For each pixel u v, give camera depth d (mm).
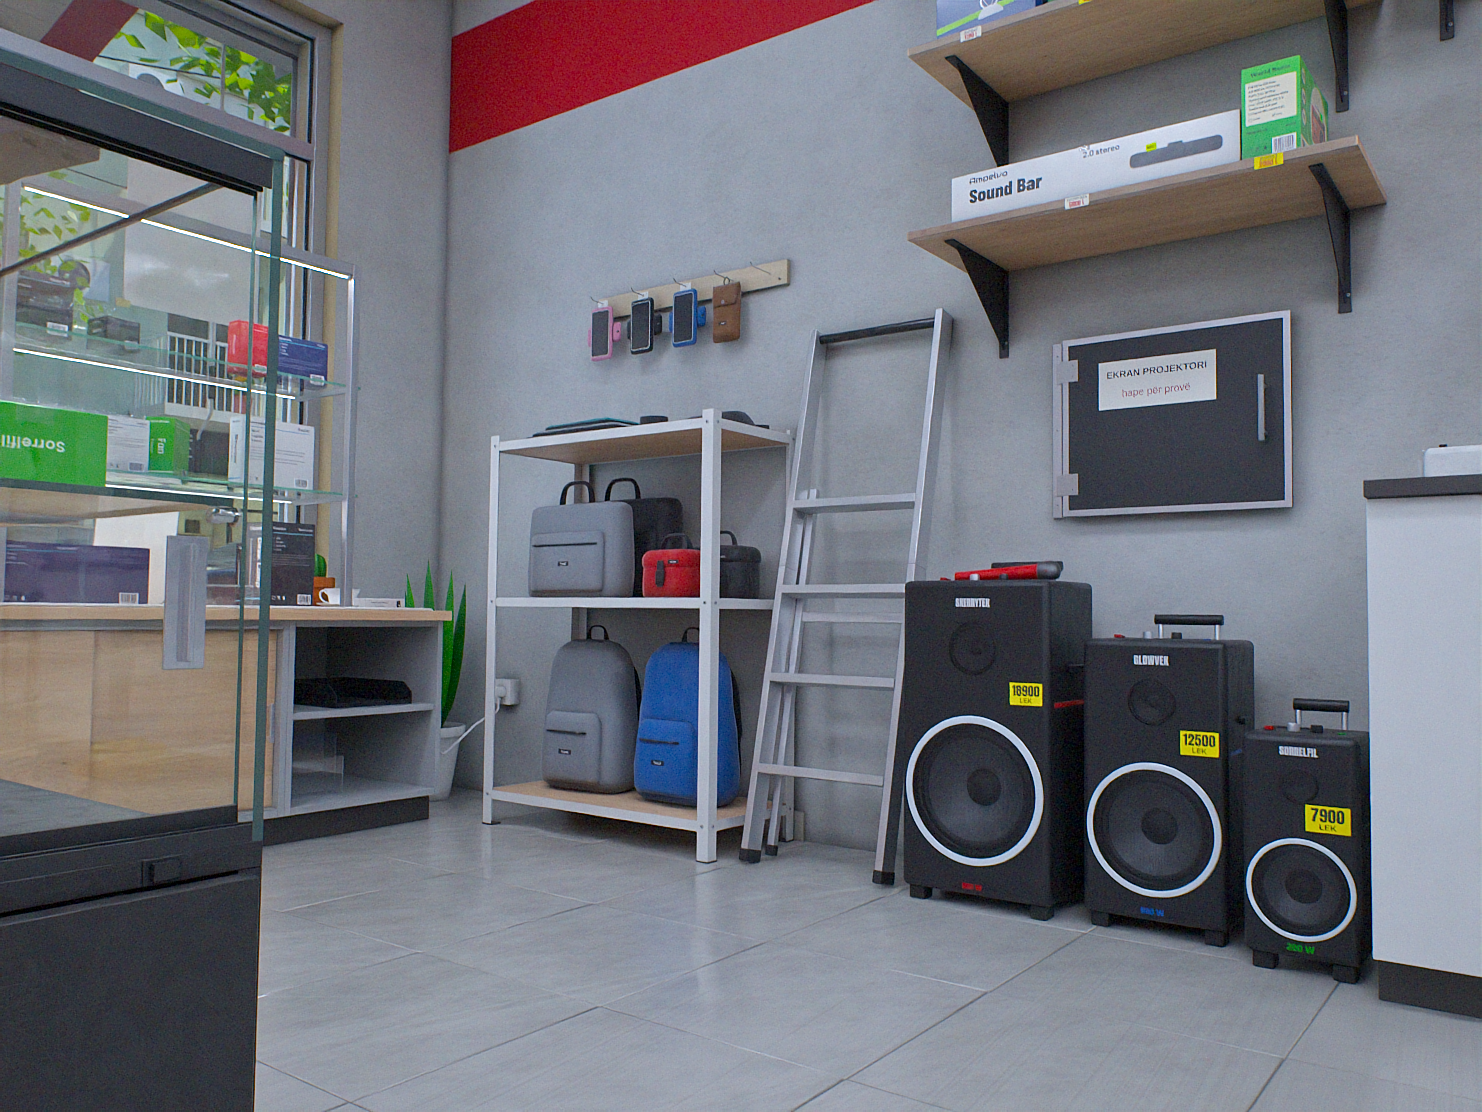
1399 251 2333
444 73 4191
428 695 3396
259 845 794
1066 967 2032
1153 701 2251
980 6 2603
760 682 3247
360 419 3877
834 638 3105
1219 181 2243
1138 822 2244
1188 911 2184
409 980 1915
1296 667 2413
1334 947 1957
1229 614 2499
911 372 2999
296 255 3095
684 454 3428
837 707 3090
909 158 3032
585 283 3742
